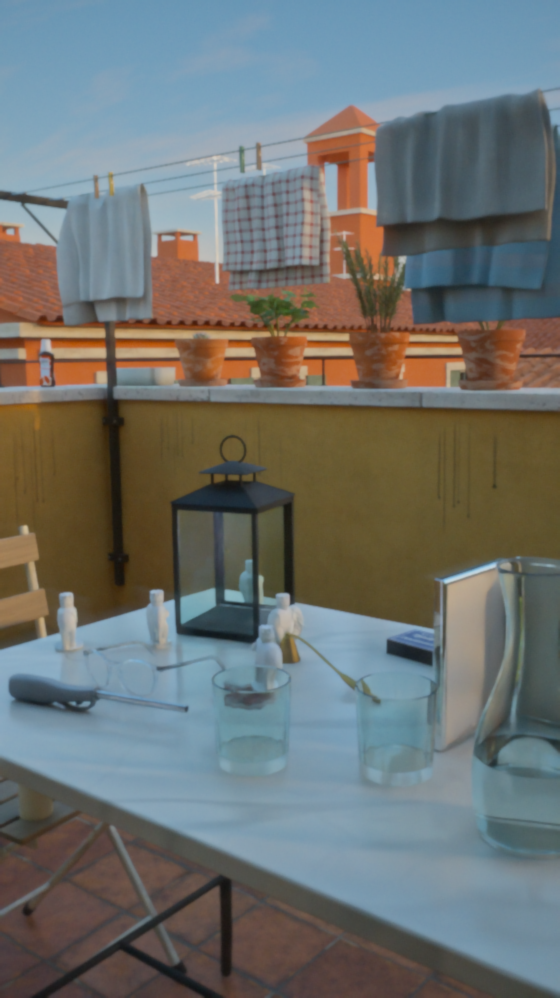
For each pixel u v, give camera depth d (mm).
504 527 2716
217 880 1629
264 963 1803
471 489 2768
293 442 3165
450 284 2544
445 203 2170
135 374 3709
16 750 1007
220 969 1753
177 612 1417
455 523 2815
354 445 3011
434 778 928
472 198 2153
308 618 1501
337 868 767
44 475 3530
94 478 3721
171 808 873
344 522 3072
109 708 1125
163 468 3575
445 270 2542
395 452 2917
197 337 3526
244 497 1365
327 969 1783
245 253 2998
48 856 2201
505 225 2135
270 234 2917
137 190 3045
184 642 1382
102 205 3154
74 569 3678
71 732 1054
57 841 2269
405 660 1288
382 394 2892
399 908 710
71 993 1724
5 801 1512
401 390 2870
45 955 1835
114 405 3674
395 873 758
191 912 1971
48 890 1905
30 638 3539
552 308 2415
